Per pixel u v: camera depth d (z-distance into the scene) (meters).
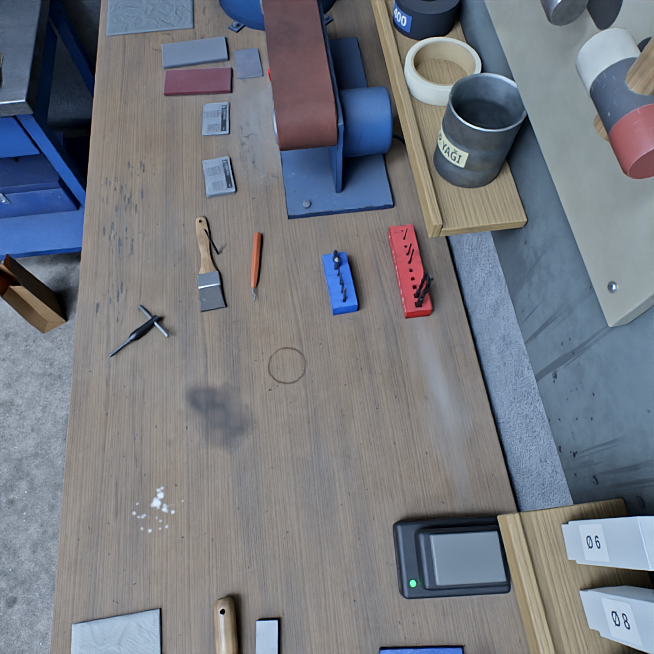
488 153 0.522
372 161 1.006
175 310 0.894
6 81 1.165
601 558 0.366
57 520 1.581
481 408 0.819
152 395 0.833
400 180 1.004
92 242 0.952
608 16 0.364
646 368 0.392
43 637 1.455
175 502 0.765
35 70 1.206
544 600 0.411
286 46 0.859
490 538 0.648
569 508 0.438
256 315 0.889
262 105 1.088
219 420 0.815
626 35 0.309
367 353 0.859
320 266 0.927
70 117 1.920
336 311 0.873
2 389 1.753
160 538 0.745
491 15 0.553
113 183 1.007
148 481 0.778
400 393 0.830
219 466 0.786
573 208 0.438
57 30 1.520
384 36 0.666
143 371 0.849
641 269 0.361
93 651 0.685
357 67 1.112
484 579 0.630
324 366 0.850
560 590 0.413
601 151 0.390
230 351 0.862
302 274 0.921
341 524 0.751
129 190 1.000
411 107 0.610
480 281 0.827
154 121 1.072
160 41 1.170
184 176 1.013
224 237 0.954
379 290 0.907
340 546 0.739
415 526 0.703
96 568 0.730
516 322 0.706
